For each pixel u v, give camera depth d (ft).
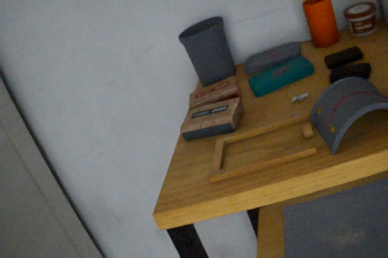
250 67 2.610
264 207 3.343
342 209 2.896
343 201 2.961
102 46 3.048
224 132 2.092
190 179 1.865
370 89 1.631
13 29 3.091
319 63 2.321
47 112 3.424
